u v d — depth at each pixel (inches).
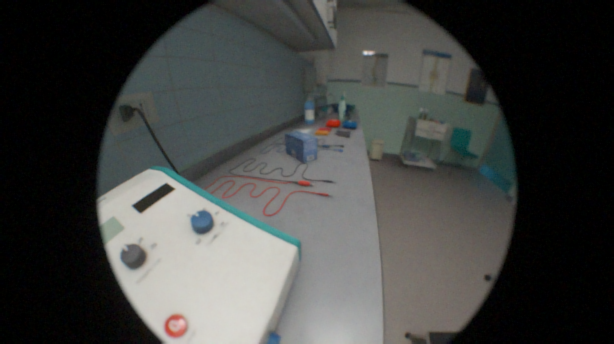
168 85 13.12
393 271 41.19
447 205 65.35
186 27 12.30
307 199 15.16
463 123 85.70
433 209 63.60
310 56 57.57
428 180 86.60
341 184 17.42
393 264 43.16
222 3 14.05
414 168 101.26
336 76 97.88
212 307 4.52
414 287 36.14
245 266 6.15
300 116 56.01
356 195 15.55
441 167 103.64
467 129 86.49
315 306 7.17
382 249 48.23
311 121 50.41
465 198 69.28
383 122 105.55
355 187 16.84
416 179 87.76
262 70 29.50
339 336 5.88
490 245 42.59
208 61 17.07
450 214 59.83
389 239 51.52
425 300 32.54
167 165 15.28
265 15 19.49
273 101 36.70
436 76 77.37
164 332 3.28
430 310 30.10
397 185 82.16
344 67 93.13
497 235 45.70
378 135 111.71
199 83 16.91
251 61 25.48
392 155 115.96
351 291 7.76
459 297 30.88
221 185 17.66
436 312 29.31
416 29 66.27
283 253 7.24
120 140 9.89
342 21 76.51
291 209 13.92
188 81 15.33
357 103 104.01
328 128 41.63
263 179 18.74
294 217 13.03
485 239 45.38
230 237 6.91
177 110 15.08
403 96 91.80
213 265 5.67
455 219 56.85
